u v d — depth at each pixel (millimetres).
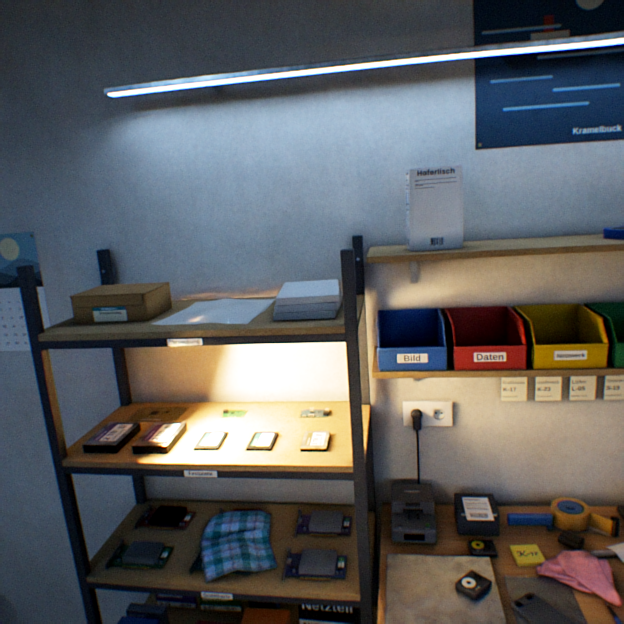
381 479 1746
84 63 1598
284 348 1699
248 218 1623
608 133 1415
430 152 1499
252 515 1691
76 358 1827
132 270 1722
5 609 2145
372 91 1488
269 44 1503
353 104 1503
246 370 1737
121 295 1400
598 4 1352
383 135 1509
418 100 1474
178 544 1617
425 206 1352
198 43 1533
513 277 1538
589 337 1426
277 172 1579
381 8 1437
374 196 1550
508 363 1356
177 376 1781
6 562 2089
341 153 1538
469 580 1290
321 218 1588
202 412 1673
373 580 1776
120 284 1573
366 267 1599
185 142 1603
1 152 1704
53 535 2019
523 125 1445
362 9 1445
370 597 1354
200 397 1785
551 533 1509
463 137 1477
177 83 1430
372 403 1692
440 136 1486
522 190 1483
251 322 1309
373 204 1555
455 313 1575
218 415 1640
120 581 1474
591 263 1496
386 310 1605
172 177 1633
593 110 1408
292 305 1296
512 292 1548
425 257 1320
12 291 1808
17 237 1760
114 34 1565
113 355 1743
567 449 1625
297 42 1490
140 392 1817
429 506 1564
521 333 1373
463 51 1303
